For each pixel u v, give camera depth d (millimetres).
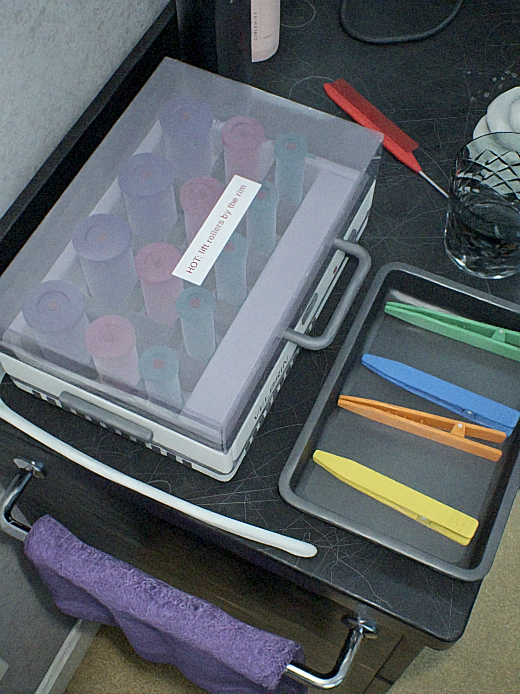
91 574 668
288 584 659
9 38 592
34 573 1032
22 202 666
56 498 781
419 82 794
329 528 594
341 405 627
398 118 773
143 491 592
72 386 579
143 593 658
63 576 674
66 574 671
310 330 669
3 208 666
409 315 658
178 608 653
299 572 582
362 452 616
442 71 800
